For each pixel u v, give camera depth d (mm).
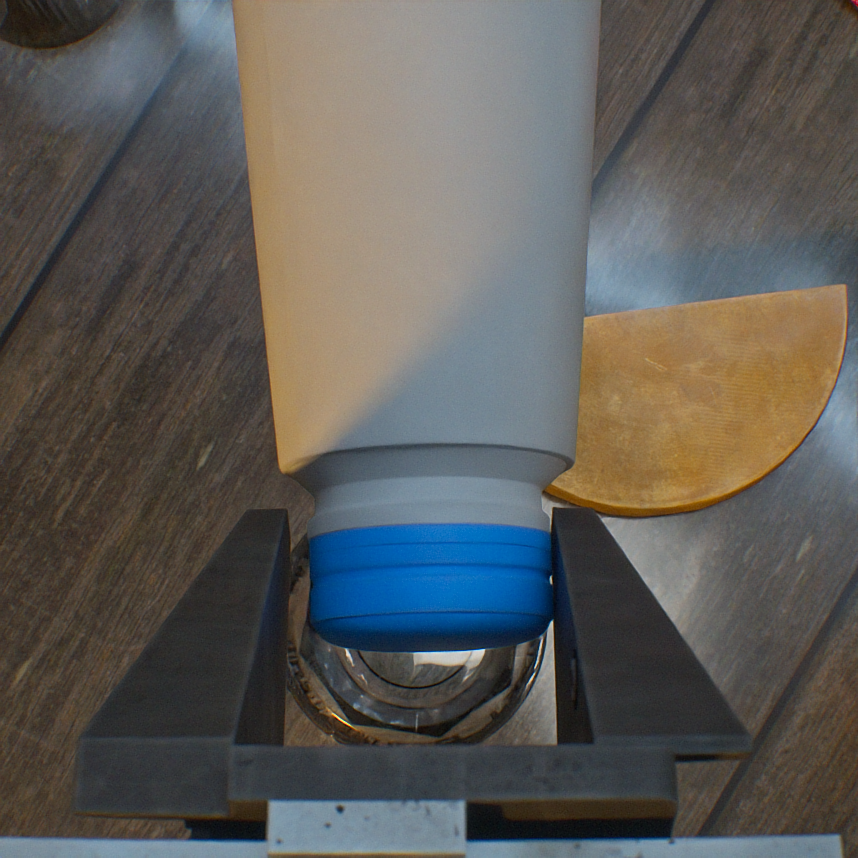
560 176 330
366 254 320
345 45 323
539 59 328
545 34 329
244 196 753
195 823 250
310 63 326
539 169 326
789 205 750
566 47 333
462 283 319
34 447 746
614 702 261
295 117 328
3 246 753
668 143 753
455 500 320
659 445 714
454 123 321
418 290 318
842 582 737
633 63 756
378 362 318
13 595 741
